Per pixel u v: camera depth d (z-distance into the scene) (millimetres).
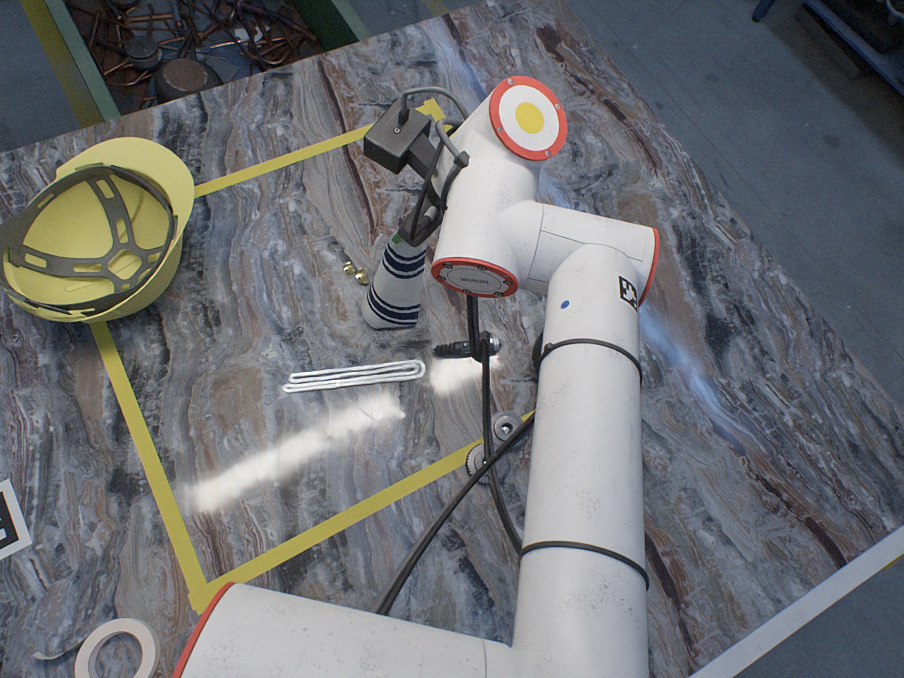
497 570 908
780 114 2554
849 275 2273
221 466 931
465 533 924
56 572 857
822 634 1781
